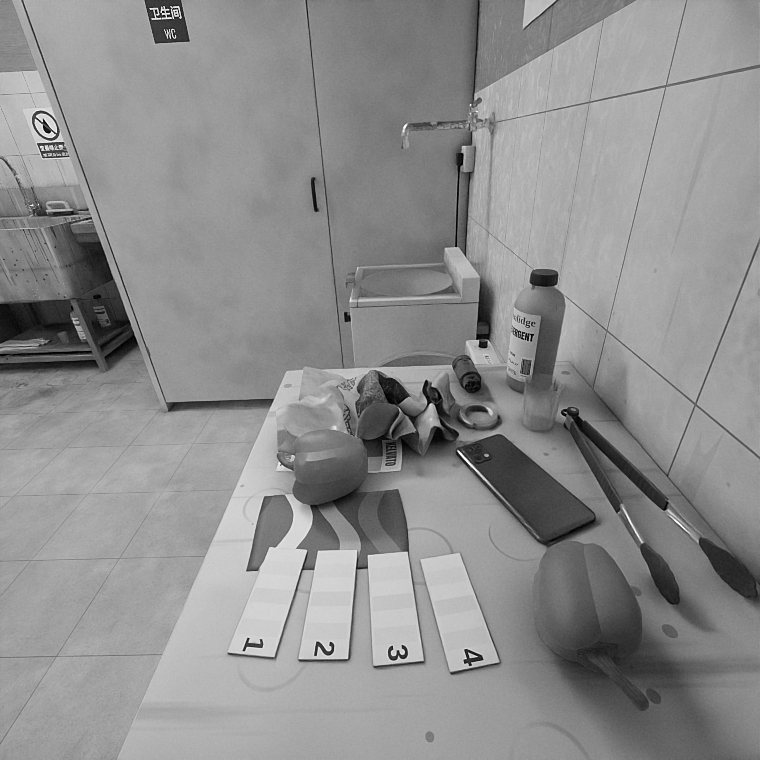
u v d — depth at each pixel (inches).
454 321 51.11
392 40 54.42
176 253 68.16
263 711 11.75
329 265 68.99
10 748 36.65
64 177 99.34
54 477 67.91
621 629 10.85
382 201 64.08
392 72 56.10
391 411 20.86
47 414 84.99
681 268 17.77
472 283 48.75
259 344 76.20
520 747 10.81
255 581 15.32
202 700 12.05
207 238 66.95
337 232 66.39
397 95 57.37
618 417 23.19
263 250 67.84
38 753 36.26
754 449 14.47
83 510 61.22
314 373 25.65
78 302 92.70
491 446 21.01
